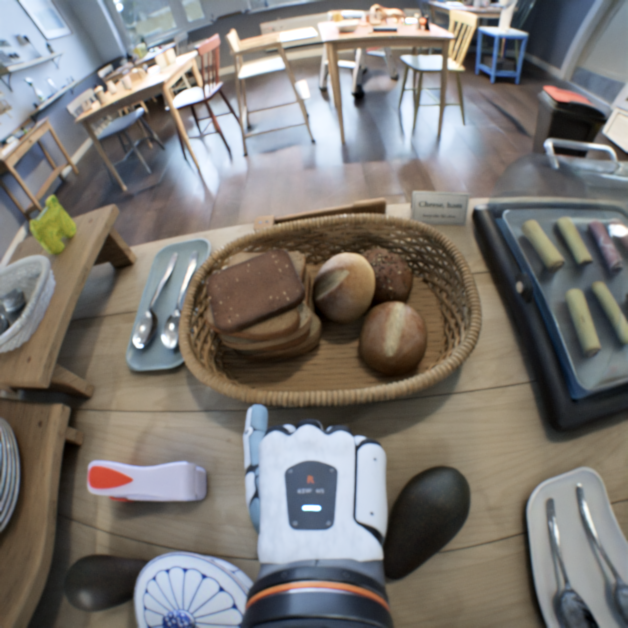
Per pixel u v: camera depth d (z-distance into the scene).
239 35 3.248
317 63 3.312
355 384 0.343
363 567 0.116
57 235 0.399
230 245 0.402
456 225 0.451
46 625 0.230
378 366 0.330
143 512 0.300
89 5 2.560
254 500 0.161
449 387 0.327
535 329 0.308
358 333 0.376
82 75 2.849
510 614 0.191
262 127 2.410
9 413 0.323
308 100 2.602
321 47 3.466
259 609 0.085
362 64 2.282
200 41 3.193
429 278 0.392
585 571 0.192
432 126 2.058
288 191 1.839
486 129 1.976
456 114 2.139
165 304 0.451
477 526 0.248
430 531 0.206
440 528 0.205
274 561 0.122
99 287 0.510
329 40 1.428
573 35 2.340
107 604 0.201
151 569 0.206
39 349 0.313
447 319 0.354
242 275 0.339
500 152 1.796
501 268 0.365
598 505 0.216
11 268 0.376
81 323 0.471
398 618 0.212
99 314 0.473
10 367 0.308
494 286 0.384
